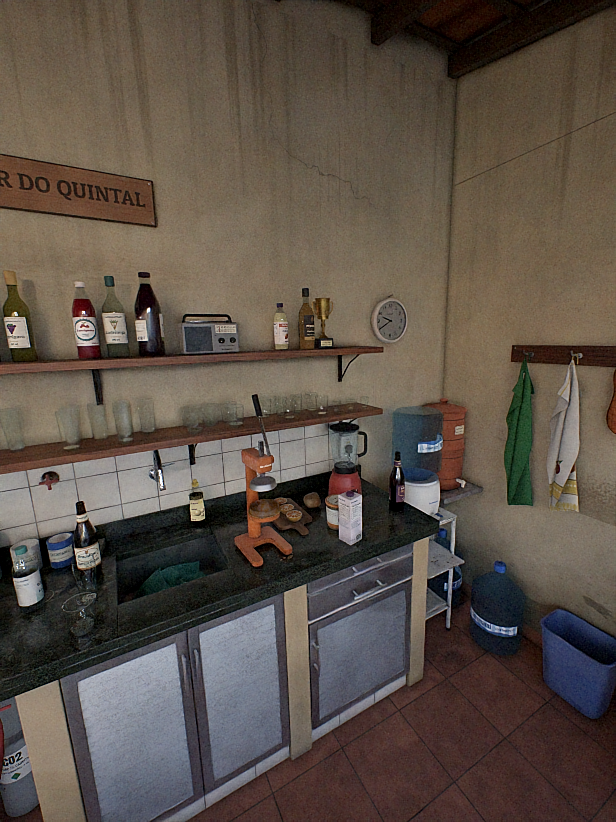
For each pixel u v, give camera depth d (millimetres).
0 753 1252
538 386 1861
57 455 1250
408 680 1807
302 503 1855
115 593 1230
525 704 1714
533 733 1590
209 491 1744
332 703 1575
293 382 1875
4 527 1378
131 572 1493
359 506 1475
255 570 1331
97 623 1101
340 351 1706
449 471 2157
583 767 1461
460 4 1666
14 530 1395
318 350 1649
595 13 1484
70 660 991
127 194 1391
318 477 2021
